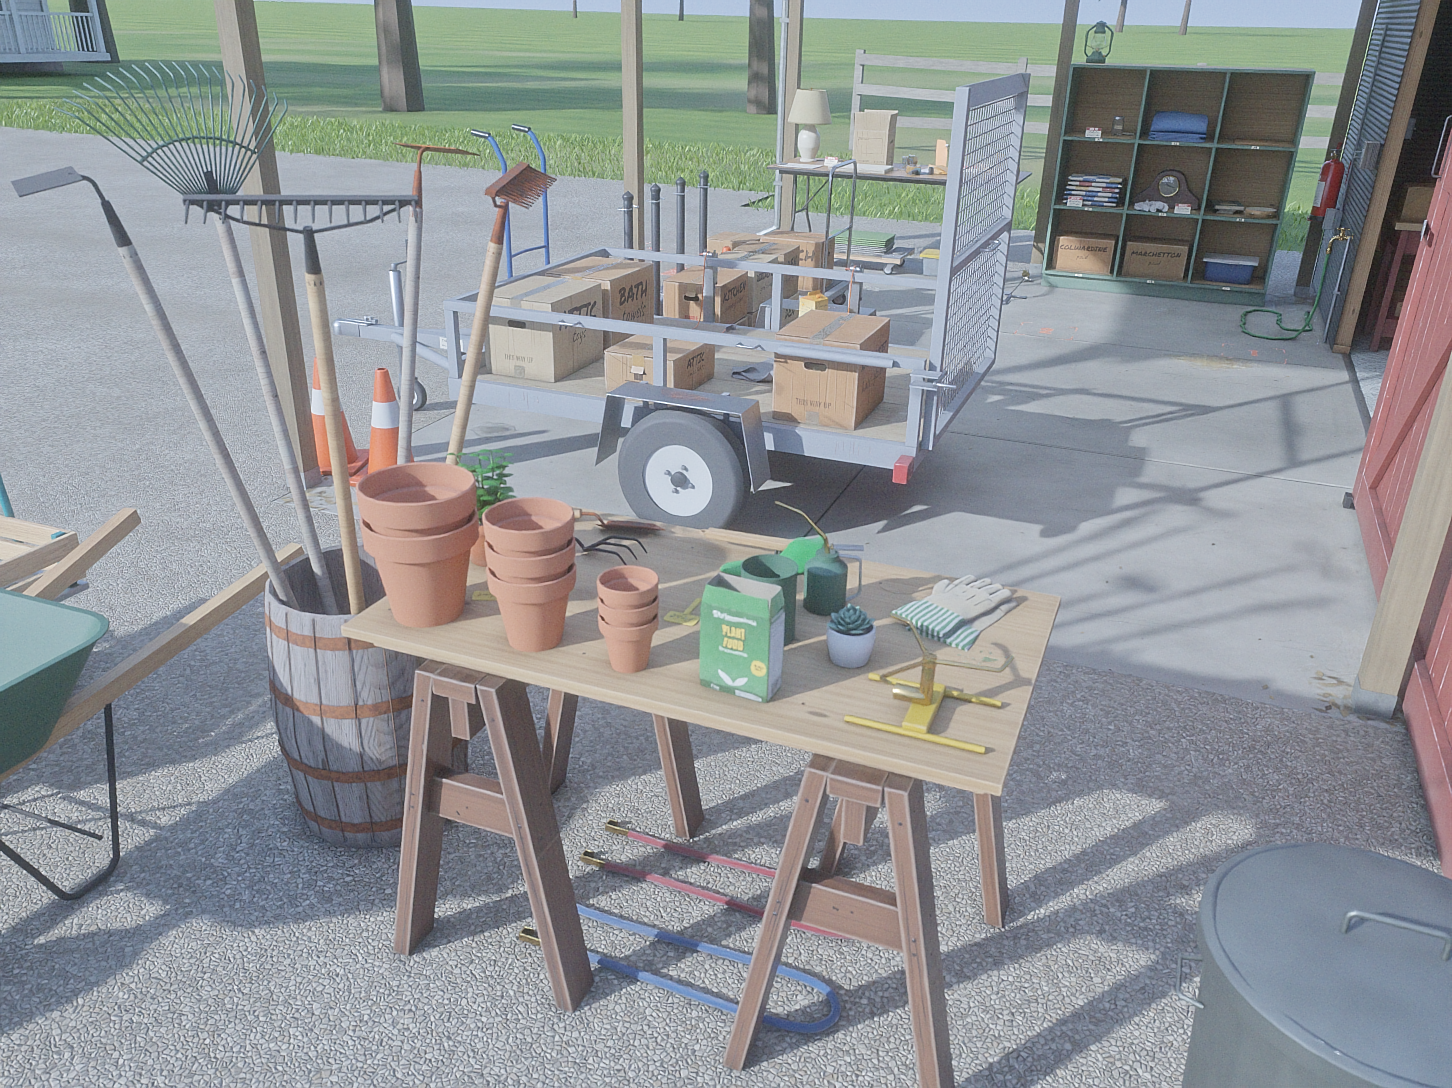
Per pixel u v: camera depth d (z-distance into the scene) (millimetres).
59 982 2301
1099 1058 2187
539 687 3323
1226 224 8275
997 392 6058
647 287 5084
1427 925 1616
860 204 11786
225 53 3990
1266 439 5464
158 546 4118
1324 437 5508
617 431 4270
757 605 1809
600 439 4146
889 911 1899
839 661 1978
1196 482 4933
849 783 1789
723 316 5817
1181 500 4743
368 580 2804
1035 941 2457
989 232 4372
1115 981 2362
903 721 1798
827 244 7113
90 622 2411
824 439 4033
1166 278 8222
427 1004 2265
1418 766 3003
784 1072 2139
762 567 2076
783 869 1912
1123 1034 2240
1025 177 8335
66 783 2875
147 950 2380
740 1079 2123
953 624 2088
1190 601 3916
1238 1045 1573
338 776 2561
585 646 2028
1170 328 7406
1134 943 2460
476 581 2248
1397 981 1520
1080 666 3505
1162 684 3422
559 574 1955
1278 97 7873
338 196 1914
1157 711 3287
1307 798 2937
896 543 4289
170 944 2396
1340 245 7533
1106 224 8566
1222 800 2919
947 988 2332
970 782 1707
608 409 4115
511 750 2050
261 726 3115
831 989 2298
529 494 4637
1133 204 8266
